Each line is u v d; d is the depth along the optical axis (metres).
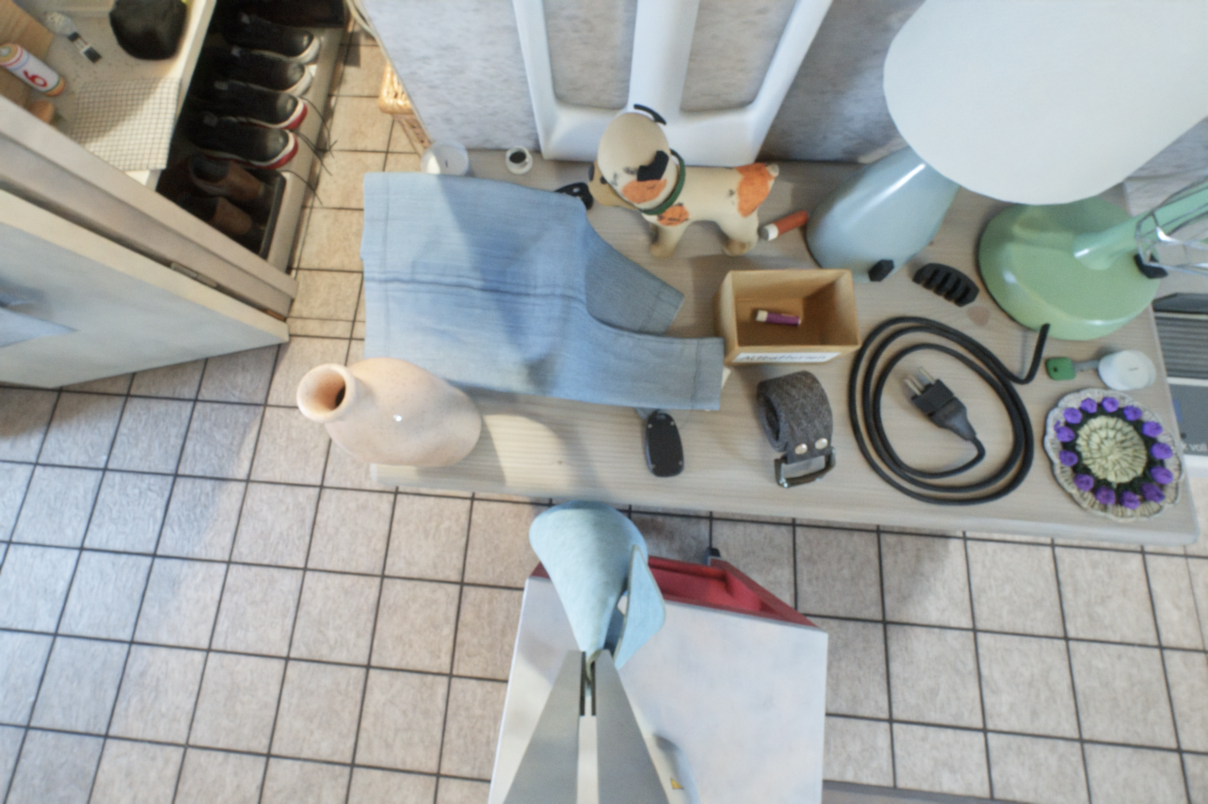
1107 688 0.923
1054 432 0.389
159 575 1.051
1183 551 0.973
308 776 0.947
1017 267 0.397
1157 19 0.174
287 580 1.037
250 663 1.001
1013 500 0.381
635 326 0.423
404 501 1.065
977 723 0.918
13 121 0.620
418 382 0.284
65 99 0.867
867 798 0.894
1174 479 0.376
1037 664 0.937
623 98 0.413
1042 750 0.904
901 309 0.422
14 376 1.054
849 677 0.946
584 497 0.403
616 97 0.413
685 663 0.509
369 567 1.035
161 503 1.088
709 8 0.329
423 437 0.288
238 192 1.068
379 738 0.957
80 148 0.699
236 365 1.159
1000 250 0.408
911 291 0.426
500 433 0.412
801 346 0.357
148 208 0.805
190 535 1.068
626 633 0.220
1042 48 0.200
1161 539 0.373
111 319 0.893
